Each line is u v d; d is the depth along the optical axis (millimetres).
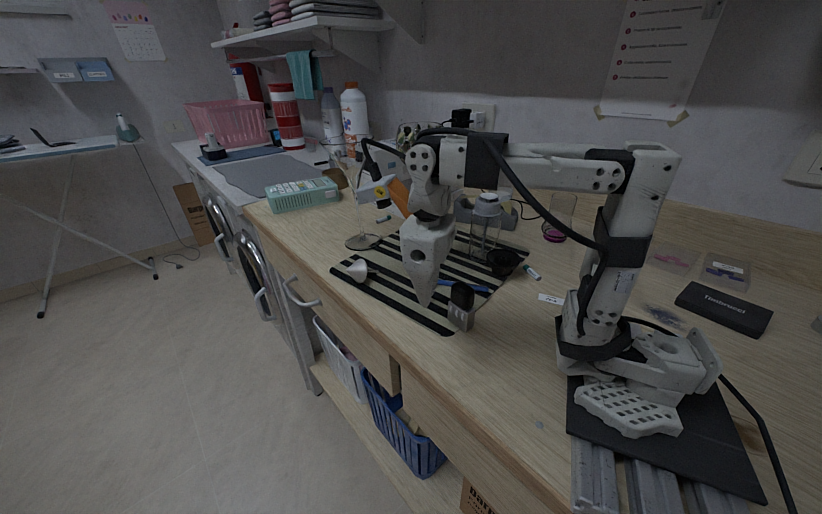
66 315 1877
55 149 1653
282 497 1054
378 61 1133
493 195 564
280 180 1089
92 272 2238
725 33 506
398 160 1005
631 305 500
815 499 277
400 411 1089
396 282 563
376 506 1026
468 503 794
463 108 907
